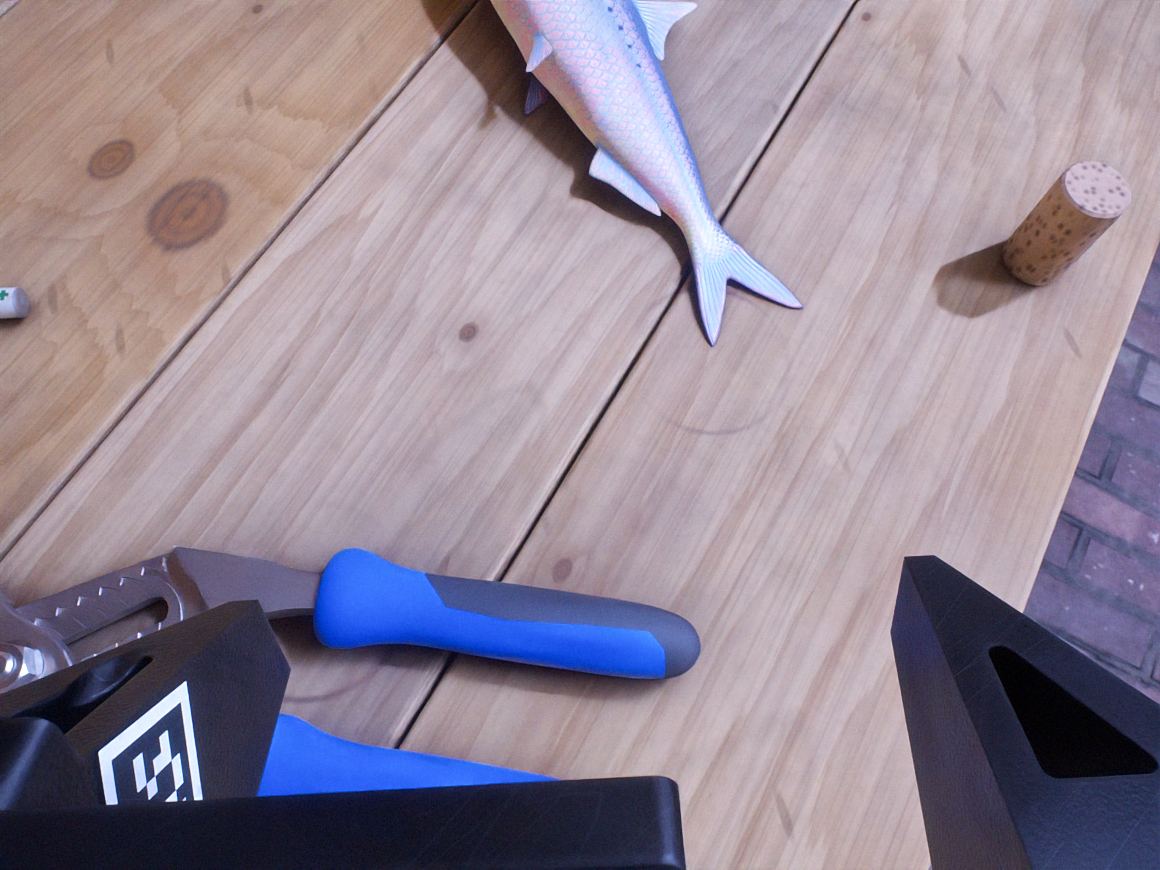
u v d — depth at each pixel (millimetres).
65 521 289
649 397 316
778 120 368
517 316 326
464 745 269
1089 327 336
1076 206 303
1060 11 398
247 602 126
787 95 372
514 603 268
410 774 249
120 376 309
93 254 327
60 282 322
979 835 101
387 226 338
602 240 340
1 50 361
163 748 99
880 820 267
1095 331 335
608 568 292
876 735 276
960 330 333
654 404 315
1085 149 369
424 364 316
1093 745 102
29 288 320
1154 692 1146
